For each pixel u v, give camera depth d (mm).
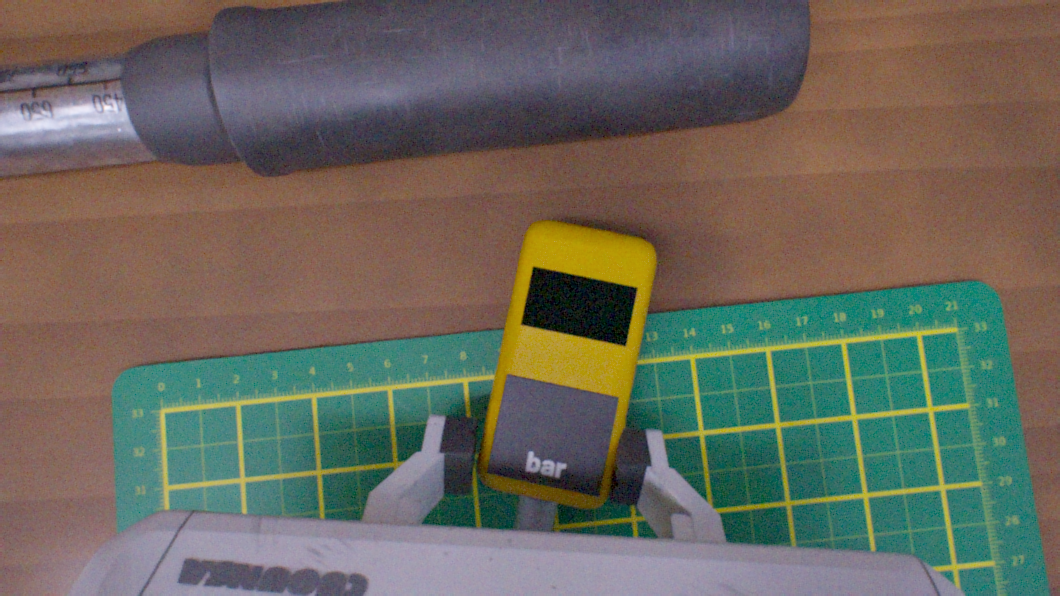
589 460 196
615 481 199
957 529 217
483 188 231
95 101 194
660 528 192
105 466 223
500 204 231
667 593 149
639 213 230
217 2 238
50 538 221
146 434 221
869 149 232
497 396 199
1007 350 222
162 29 238
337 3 195
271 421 221
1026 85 233
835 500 218
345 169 232
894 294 224
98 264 230
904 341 223
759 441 220
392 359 223
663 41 186
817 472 219
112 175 233
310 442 221
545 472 196
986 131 232
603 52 186
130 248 230
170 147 200
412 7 189
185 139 198
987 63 234
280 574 144
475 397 222
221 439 221
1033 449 222
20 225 231
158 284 229
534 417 197
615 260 198
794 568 157
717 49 187
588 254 199
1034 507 217
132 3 239
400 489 175
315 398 222
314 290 228
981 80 234
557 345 198
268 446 221
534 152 232
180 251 230
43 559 221
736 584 152
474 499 219
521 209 231
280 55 186
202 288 229
